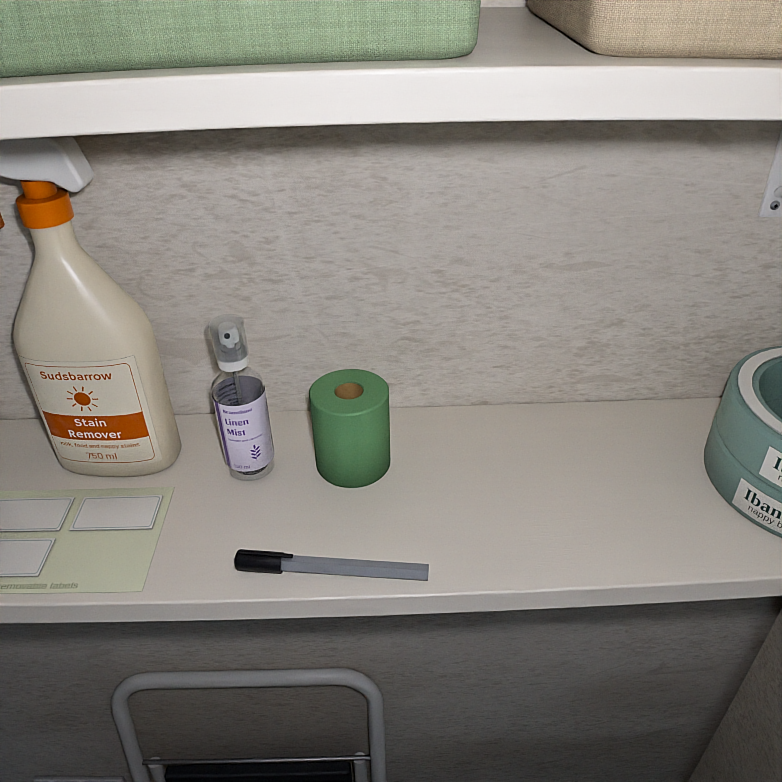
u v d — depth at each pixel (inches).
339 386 21.27
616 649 34.68
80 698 36.03
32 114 10.94
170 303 22.47
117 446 21.40
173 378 24.20
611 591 18.51
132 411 20.73
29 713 36.87
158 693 35.84
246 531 20.30
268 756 40.07
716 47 11.14
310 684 34.13
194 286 22.15
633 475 21.97
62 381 19.99
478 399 25.13
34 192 17.40
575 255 21.91
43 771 40.84
